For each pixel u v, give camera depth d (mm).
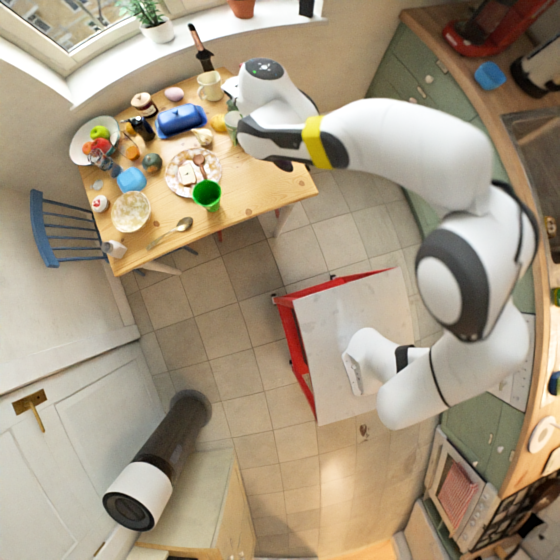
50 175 969
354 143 142
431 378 193
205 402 1572
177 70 520
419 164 78
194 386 1603
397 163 106
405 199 756
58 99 532
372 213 912
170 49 402
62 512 744
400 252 880
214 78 471
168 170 669
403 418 258
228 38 327
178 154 640
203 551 798
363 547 1196
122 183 710
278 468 1467
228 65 492
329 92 550
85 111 646
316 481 1360
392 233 878
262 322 1347
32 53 353
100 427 1102
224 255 1353
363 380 522
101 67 505
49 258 847
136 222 761
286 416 1387
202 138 578
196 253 1389
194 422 1337
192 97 573
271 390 1400
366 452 1173
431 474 792
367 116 101
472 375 98
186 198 686
